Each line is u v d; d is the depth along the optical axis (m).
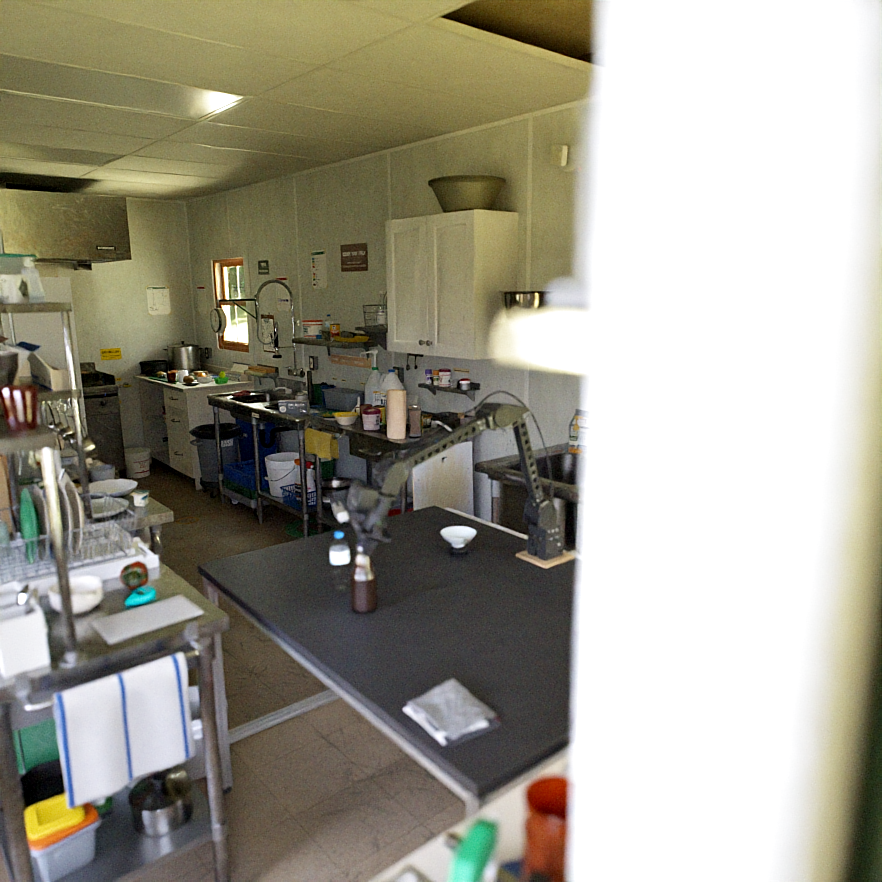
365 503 1.867
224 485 5.957
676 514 0.295
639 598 0.331
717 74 0.257
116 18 2.318
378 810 2.384
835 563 0.261
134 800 1.961
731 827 0.310
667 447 0.308
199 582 4.255
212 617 1.855
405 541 2.506
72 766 1.581
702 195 0.267
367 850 2.215
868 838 0.282
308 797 2.448
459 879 0.706
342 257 5.087
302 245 5.485
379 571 2.243
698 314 0.275
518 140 3.696
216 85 3.090
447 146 4.106
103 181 5.778
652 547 0.321
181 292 7.180
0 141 4.185
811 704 0.275
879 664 0.269
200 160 4.879
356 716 2.909
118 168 5.169
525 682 1.606
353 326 5.108
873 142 0.233
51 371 2.463
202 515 5.517
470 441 4.154
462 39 2.545
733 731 0.303
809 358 0.258
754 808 0.301
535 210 3.676
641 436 0.317
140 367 6.876
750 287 0.258
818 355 0.255
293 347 5.697
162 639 1.757
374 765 2.609
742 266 0.260
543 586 2.119
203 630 1.824
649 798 0.329
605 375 0.327
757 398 0.272
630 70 0.296
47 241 5.517
